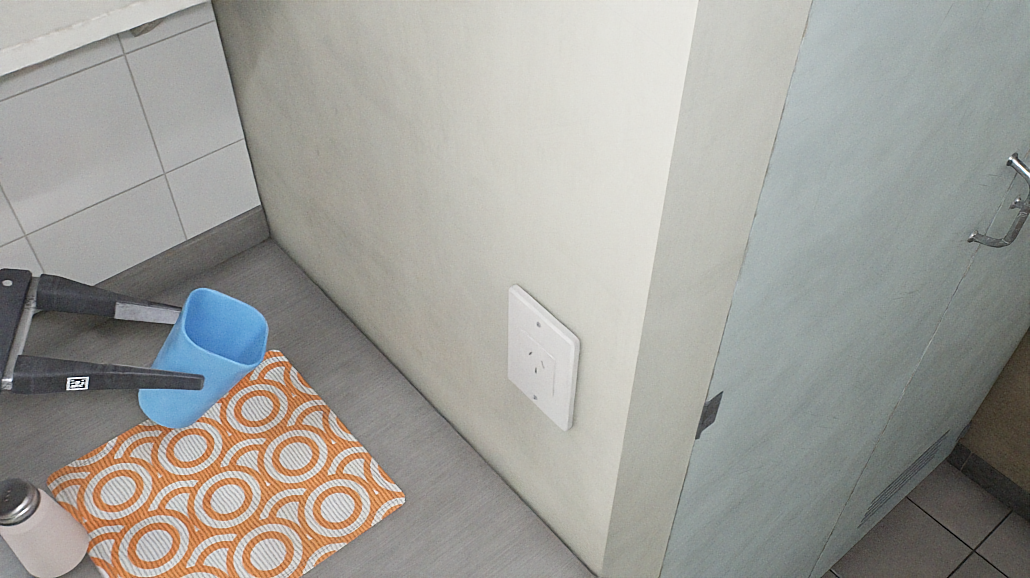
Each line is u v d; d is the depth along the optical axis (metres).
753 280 0.729
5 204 0.952
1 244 0.975
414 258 0.890
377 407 1.033
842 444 1.282
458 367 0.934
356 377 1.059
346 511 0.947
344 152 0.898
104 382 0.677
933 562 1.903
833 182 0.720
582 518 0.875
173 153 1.045
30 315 0.693
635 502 0.849
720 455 0.940
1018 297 1.497
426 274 0.886
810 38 0.565
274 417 1.019
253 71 0.982
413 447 1.000
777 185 0.656
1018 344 1.780
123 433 1.004
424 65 0.703
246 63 0.986
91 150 0.979
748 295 0.740
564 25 0.554
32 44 0.679
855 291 0.918
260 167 1.114
